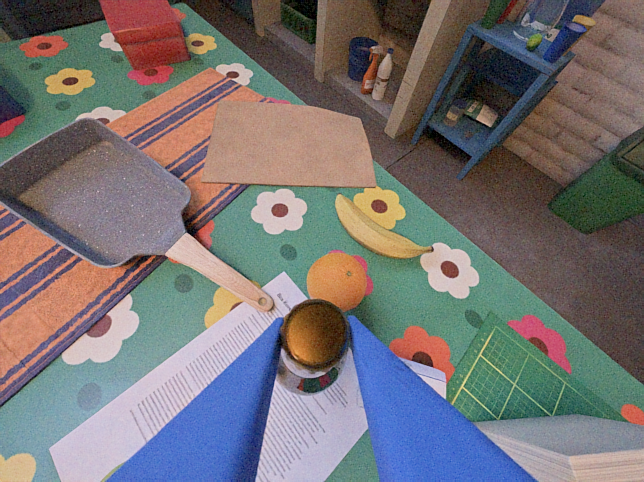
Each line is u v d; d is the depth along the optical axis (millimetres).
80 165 344
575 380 321
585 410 307
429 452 55
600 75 1195
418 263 380
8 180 297
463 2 1064
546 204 1474
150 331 305
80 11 1841
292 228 388
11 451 246
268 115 488
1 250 329
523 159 1635
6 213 353
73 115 452
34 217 305
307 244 378
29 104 455
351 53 1620
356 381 300
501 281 379
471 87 1576
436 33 1102
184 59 550
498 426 266
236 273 322
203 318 317
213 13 2117
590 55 1180
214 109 487
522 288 377
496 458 54
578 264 1303
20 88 471
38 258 329
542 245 1337
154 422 266
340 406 287
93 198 339
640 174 1080
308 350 100
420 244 395
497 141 1390
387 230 368
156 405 272
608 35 1113
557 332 351
